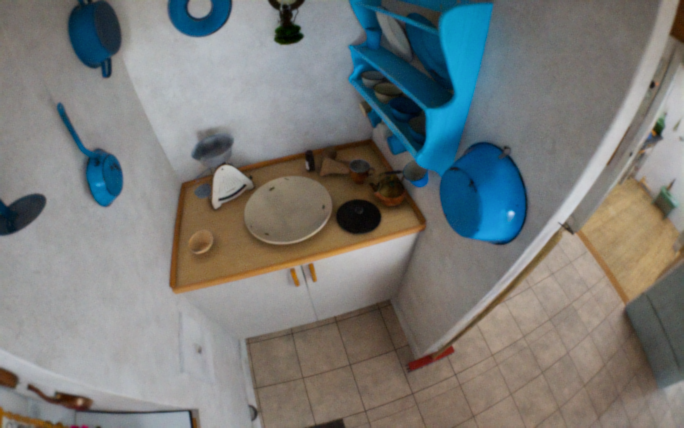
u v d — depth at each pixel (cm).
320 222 105.3
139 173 84.6
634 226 203.2
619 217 213.3
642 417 85.2
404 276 146.6
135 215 77.3
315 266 108.6
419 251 120.0
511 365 141.1
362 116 131.5
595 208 179.6
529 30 37.5
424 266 118.0
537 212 50.6
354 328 167.6
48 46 34.6
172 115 100.5
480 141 64.1
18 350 21.6
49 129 39.0
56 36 36.7
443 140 69.8
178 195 120.5
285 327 152.5
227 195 116.6
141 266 74.2
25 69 28.5
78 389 36.5
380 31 89.7
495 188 54.4
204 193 114.6
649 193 236.1
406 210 112.5
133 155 81.4
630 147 129.3
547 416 113.6
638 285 158.8
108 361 45.0
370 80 100.9
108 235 60.1
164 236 96.6
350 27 96.1
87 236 50.8
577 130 35.7
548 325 154.3
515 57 43.8
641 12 15.3
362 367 150.8
